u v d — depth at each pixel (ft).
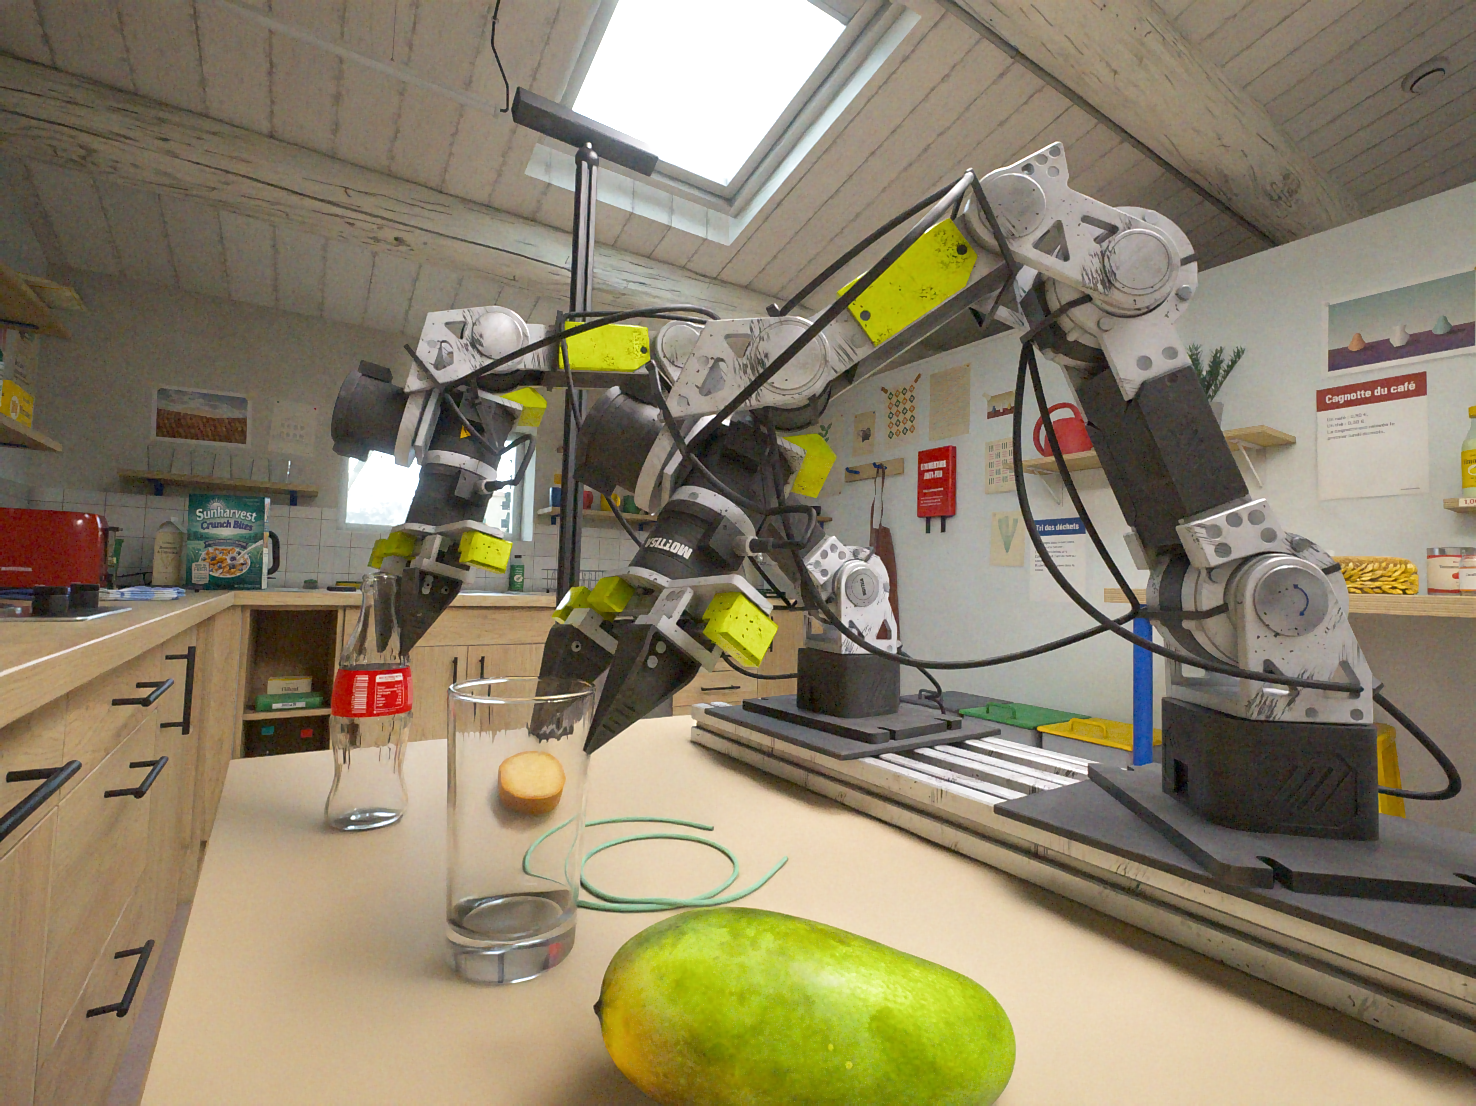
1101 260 1.211
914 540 9.702
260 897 1.183
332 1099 0.737
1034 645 8.037
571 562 2.484
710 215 8.328
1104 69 5.815
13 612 2.927
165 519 8.035
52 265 7.588
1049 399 8.051
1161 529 1.289
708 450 1.334
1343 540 5.707
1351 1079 0.817
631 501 10.855
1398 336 5.482
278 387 8.713
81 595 3.308
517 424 1.871
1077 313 1.245
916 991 0.718
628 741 2.401
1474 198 5.169
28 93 5.390
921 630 9.501
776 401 1.234
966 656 8.841
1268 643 1.156
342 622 7.439
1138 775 1.484
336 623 7.581
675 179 7.799
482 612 8.187
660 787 1.881
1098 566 7.445
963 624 8.909
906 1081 0.656
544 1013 0.893
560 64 5.975
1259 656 1.156
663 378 1.400
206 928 1.077
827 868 1.378
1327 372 5.850
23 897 2.109
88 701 2.650
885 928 1.143
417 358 1.625
